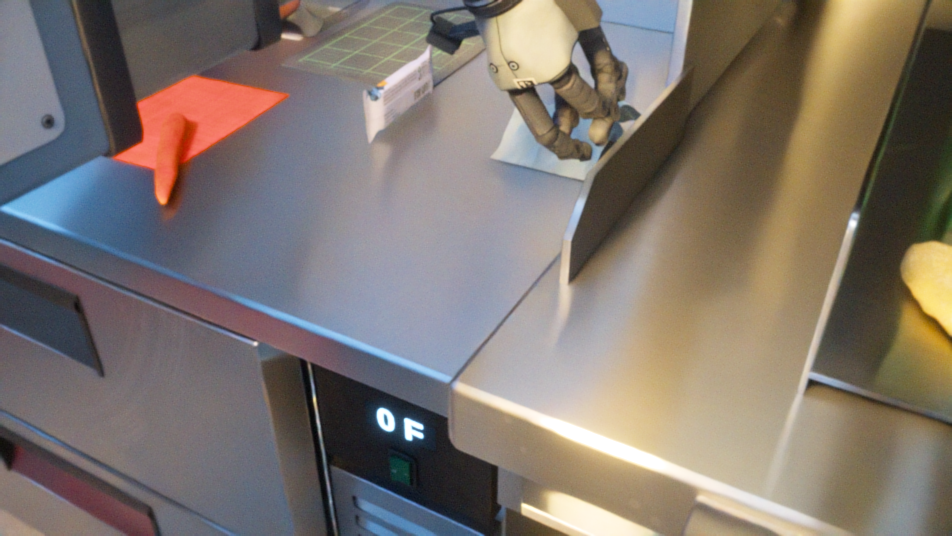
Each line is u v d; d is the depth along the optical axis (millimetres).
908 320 465
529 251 730
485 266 710
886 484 389
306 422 797
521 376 450
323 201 800
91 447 976
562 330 482
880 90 774
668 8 1179
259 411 743
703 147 676
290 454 788
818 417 425
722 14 732
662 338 476
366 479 825
